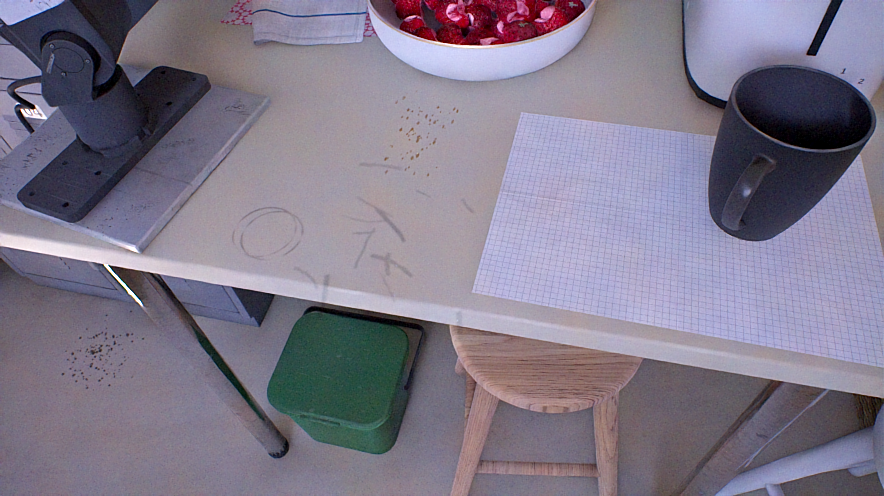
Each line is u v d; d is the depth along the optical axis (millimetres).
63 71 454
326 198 513
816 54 478
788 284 432
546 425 1133
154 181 525
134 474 1121
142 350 1287
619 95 574
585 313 429
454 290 448
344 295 458
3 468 1142
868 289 425
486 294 442
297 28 671
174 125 570
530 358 731
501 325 439
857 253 445
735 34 491
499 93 586
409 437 1135
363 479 1092
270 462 1121
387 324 1058
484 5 621
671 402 1146
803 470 813
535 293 440
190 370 1251
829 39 468
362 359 1018
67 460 1145
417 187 515
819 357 397
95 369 1265
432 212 496
